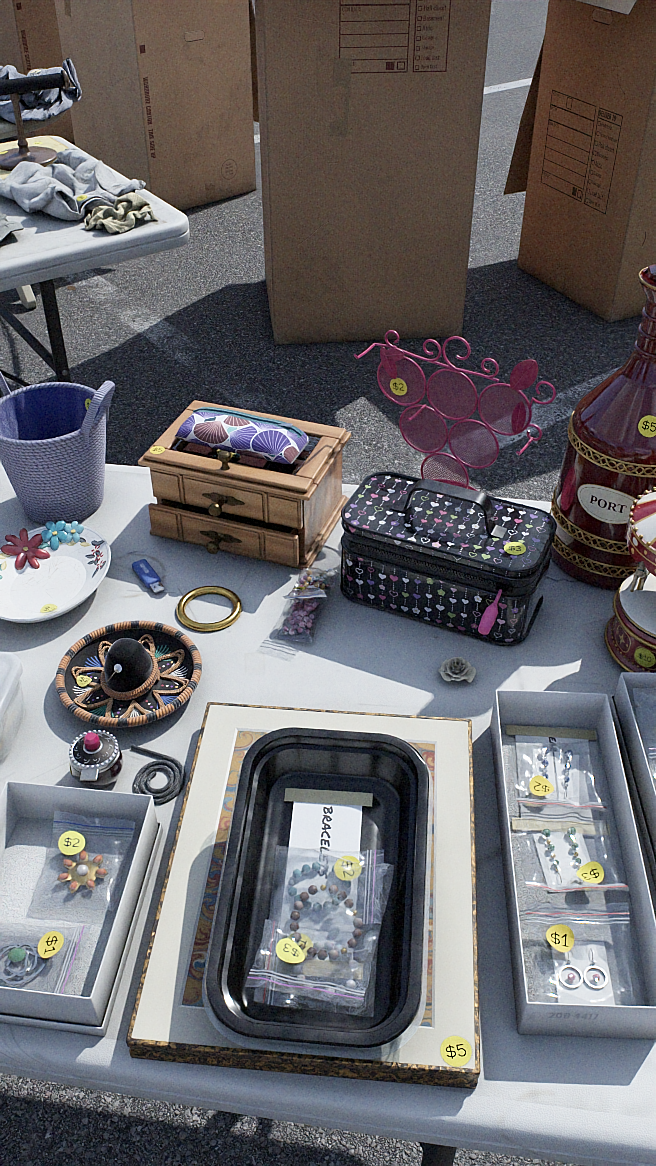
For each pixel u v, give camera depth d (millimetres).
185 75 3780
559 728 934
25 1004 703
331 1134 1350
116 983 737
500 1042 714
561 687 987
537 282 3528
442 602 1028
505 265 3644
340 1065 681
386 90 2683
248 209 4092
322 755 809
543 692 916
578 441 1032
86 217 1937
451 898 777
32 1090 1393
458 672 989
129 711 953
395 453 2666
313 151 2771
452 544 994
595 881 791
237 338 3186
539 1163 1319
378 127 2747
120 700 965
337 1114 688
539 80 3213
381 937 732
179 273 3587
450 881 789
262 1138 1345
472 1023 699
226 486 1093
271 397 2896
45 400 1201
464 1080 682
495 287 3492
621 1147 661
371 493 1063
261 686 989
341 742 801
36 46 4465
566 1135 666
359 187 2851
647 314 955
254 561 1140
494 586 988
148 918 791
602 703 921
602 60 2936
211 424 1111
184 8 3640
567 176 3240
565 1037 716
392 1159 1324
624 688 920
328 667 1009
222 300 3408
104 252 1897
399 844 778
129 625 1024
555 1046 711
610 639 1019
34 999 695
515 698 923
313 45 2591
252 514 1104
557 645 1033
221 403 2870
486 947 772
